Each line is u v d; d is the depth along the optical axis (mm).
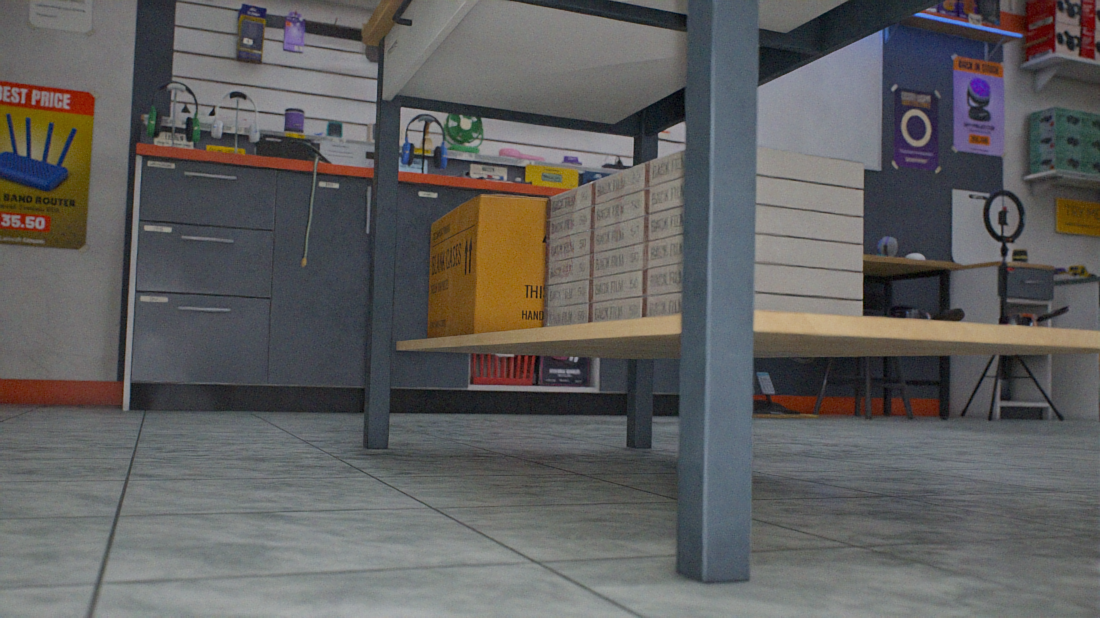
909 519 1147
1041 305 5093
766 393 4407
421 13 1712
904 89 5158
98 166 3685
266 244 3440
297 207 3486
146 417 2885
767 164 998
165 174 3325
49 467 1449
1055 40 5297
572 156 4322
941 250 5212
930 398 5140
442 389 3719
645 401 2191
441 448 2021
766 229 994
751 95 784
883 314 5047
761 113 4803
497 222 1620
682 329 796
